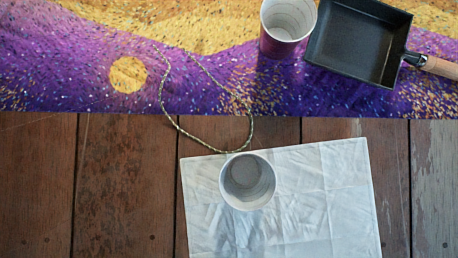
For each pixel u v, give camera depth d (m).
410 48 0.504
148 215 0.488
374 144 0.495
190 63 0.502
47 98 0.498
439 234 0.485
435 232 0.486
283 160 0.492
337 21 0.485
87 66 0.502
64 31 0.505
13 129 0.496
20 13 0.507
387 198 0.489
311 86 0.500
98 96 0.499
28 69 0.501
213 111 0.497
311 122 0.497
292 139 0.495
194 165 0.491
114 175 0.492
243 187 0.487
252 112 0.497
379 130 0.496
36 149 0.494
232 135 0.495
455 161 0.493
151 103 0.498
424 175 0.491
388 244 0.485
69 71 0.501
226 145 0.494
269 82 0.500
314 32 0.459
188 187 0.489
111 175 0.492
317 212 0.487
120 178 0.491
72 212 0.488
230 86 0.499
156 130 0.496
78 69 0.501
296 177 0.490
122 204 0.489
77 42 0.504
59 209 0.488
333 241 0.484
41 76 0.501
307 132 0.496
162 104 0.498
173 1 0.509
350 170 0.491
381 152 0.494
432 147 0.494
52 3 0.508
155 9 0.508
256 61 0.502
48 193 0.489
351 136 0.496
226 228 0.485
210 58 0.502
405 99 0.499
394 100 0.499
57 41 0.504
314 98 0.499
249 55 0.503
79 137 0.495
